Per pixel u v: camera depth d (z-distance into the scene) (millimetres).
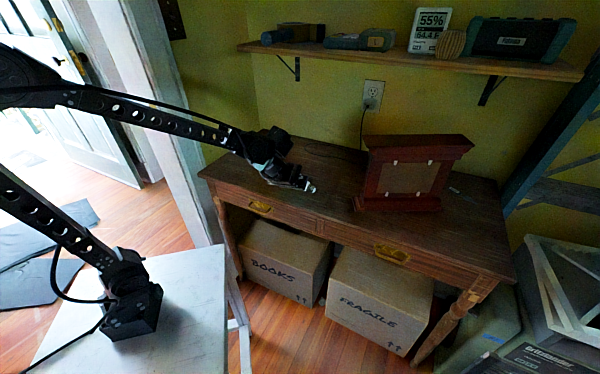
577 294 621
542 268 669
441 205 743
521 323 671
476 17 560
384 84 855
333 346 1103
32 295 1287
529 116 729
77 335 562
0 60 258
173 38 707
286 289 1233
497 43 563
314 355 1075
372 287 946
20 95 280
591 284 636
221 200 976
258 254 1151
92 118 1681
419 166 642
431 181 673
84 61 1477
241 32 940
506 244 625
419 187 686
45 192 1988
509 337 688
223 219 1035
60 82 315
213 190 938
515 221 920
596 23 577
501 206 741
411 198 705
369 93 891
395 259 703
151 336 560
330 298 1084
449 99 796
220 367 512
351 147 1057
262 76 1057
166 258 727
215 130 501
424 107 842
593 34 589
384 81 852
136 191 1992
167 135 785
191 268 699
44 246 1534
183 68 766
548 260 691
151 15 627
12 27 1739
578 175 756
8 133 2862
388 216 707
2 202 325
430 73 779
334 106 986
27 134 2838
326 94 973
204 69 836
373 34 643
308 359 1064
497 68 536
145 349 539
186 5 719
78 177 2152
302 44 786
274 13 890
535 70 511
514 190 764
